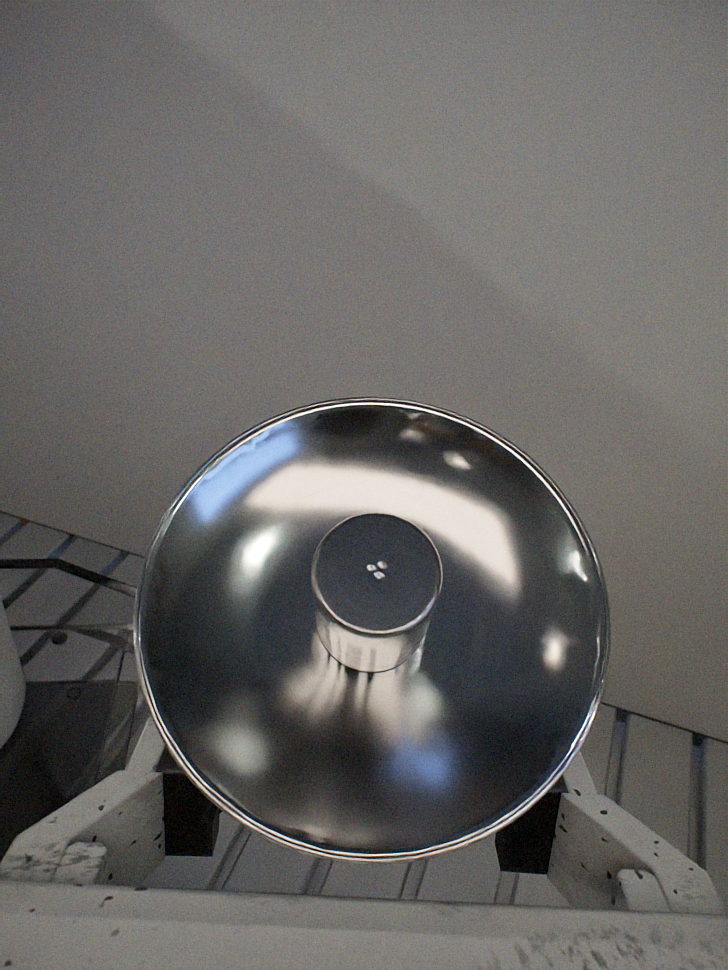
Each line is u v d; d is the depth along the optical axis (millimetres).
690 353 403
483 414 466
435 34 365
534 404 450
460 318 438
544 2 343
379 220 424
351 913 94
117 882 124
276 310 478
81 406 586
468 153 388
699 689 521
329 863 467
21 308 553
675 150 355
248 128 422
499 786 101
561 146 371
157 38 413
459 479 124
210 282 484
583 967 89
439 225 413
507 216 398
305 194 431
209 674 110
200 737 103
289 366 498
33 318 555
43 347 567
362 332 465
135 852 126
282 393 511
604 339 415
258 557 120
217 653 112
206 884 442
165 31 409
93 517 653
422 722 110
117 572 641
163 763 131
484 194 396
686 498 448
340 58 386
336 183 421
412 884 459
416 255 427
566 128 367
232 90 414
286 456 123
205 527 118
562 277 405
